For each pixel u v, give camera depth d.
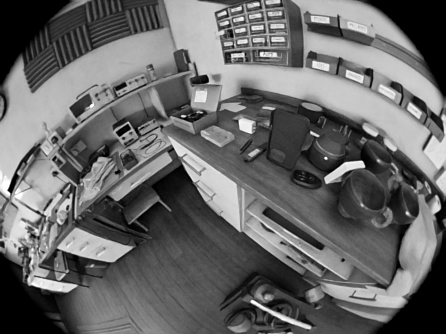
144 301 0.590
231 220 0.837
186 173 1.552
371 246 0.122
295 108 0.530
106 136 0.861
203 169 0.466
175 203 1.294
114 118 0.834
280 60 0.420
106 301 0.479
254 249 0.897
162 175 1.536
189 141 0.441
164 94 1.023
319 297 0.309
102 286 0.610
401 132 0.170
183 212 1.214
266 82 0.577
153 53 0.691
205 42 0.577
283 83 0.513
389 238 0.105
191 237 1.036
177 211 1.229
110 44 0.400
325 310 0.334
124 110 0.860
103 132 0.822
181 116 0.504
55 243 0.309
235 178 0.313
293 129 0.223
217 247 0.953
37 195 0.420
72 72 0.335
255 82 0.624
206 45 0.596
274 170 0.308
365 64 0.155
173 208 1.256
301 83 0.445
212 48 0.595
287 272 0.708
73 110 0.423
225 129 0.459
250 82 0.646
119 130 0.718
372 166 0.194
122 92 0.603
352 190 0.149
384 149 0.185
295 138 0.233
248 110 0.548
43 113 0.303
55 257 0.383
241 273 0.776
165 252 0.951
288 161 0.289
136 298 0.600
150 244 1.008
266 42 0.368
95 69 0.468
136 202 1.063
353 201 0.144
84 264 0.590
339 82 0.305
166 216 1.202
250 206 0.549
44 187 0.491
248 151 0.365
